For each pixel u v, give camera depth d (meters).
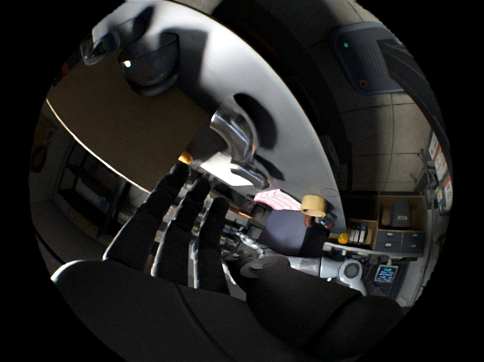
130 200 1.372
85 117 0.077
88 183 0.736
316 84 0.511
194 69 0.144
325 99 0.566
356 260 0.228
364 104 0.534
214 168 0.565
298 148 0.229
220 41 0.092
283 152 0.263
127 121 0.140
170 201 0.074
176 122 0.200
